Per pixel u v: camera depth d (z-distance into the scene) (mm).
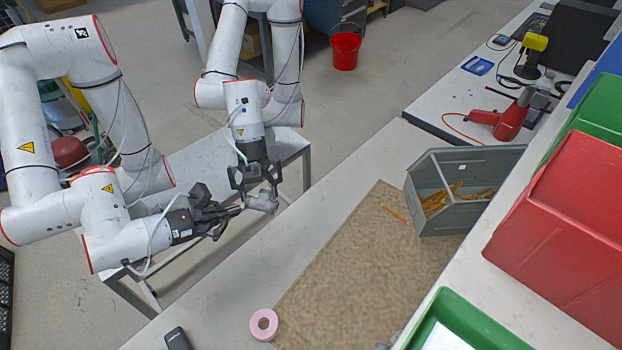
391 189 1058
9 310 1648
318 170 2325
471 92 1442
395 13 4190
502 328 289
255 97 736
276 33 1037
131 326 1609
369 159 1156
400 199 1030
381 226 962
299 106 1204
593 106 499
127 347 744
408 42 3655
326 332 764
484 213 450
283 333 761
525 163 515
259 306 807
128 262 605
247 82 714
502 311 361
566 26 1444
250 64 2995
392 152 1181
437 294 309
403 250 909
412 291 831
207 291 832
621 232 404
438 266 878
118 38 3668
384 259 890
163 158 1010
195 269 1812
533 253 339
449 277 387
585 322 345
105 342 1561
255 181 714
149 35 3725
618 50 520
